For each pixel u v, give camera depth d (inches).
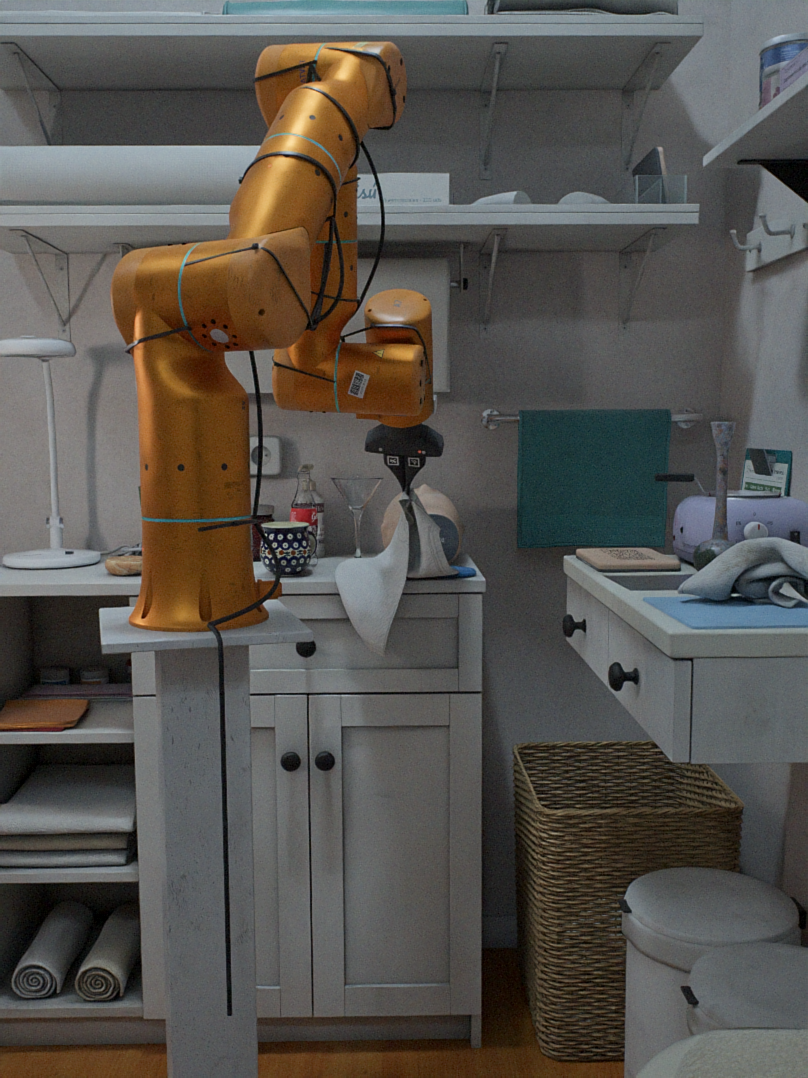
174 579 46.59
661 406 85.98
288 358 59.21
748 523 59.63
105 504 86.03
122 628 47.06
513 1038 77.01
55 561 77.35
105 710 78.79
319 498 82.89
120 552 82.74
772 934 60.80
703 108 83.54
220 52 74.24
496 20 71.28
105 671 84.91
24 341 73.24
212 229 73.83
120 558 75.00
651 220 72.87
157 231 74.46
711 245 84.68
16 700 78.31
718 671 43.41
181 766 47.73
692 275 84.90
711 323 85.34
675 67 77.95
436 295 78.75
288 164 47.72
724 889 65.45
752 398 78.64
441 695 72.30
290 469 85.99
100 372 84.90
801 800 70.03
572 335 85.24
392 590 70.23
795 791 71.04
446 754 73.06
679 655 43.16
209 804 48.26
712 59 83.15
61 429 85.32
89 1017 76.32
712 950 60.23
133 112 82.81
